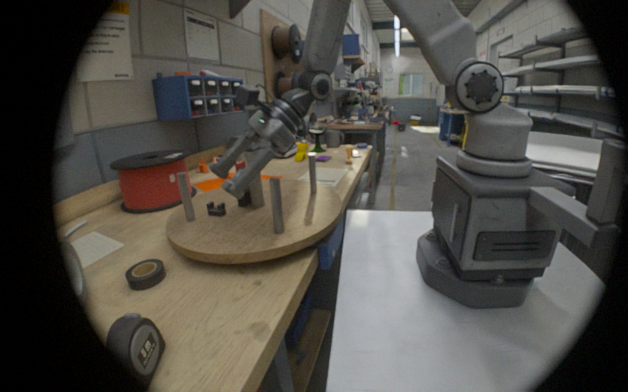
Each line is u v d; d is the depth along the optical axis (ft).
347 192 2.503
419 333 1.173
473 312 1.273
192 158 3.390
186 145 3.351
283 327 1.088
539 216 1.141
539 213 1.137
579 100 7.392
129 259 1.408
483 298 1.263
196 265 1.388
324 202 1.867
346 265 1.706
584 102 7.118
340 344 1.131
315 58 1.304
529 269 1.253
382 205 9.278
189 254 1.298
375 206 9.202
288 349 3.212
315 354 3.144
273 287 1.232
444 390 0.892
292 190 2.124
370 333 1.187
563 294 1.308
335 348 1.111
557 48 8.474
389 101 39.288
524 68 9.459
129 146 2.518
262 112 1.384
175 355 0.841
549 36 7.337
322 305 3.891
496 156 1.239
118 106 2.344
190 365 0.810
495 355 1.015
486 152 1.265
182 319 1.014
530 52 10.296
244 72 4.563
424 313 1.292
